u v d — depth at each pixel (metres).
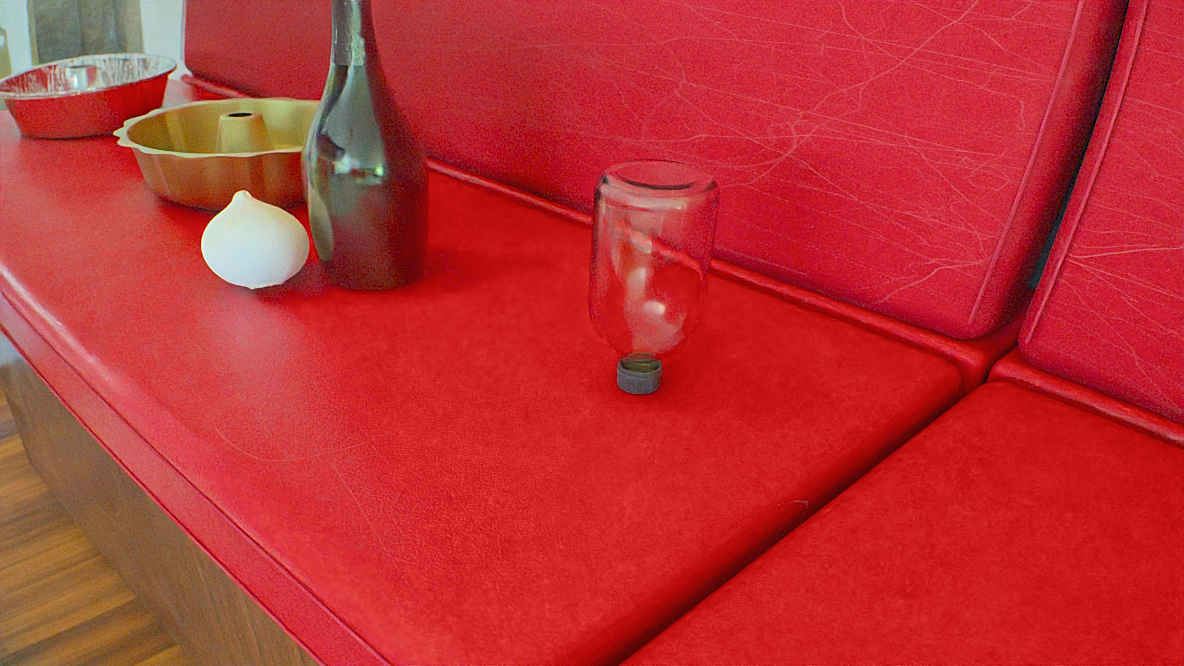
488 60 0.959
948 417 0.617
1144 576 0.469
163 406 0.577
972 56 0.637
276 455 0.534
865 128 0.704
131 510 1.048
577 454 0.549
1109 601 0.452
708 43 0.776
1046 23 0.597
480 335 0.684
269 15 1.223
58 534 1.388
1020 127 0.628
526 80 0.930
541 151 0.943
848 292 0.752
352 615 0.442
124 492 1.036
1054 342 0.650
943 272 0.692
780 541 0.501
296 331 0.672
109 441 0.655
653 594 0.456
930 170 0.679
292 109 1.019
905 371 0.667
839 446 0.579
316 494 0.503
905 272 0.712
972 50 0.636
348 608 0.444
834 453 0.573
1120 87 0.580
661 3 0.797
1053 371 0.664
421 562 0.459
